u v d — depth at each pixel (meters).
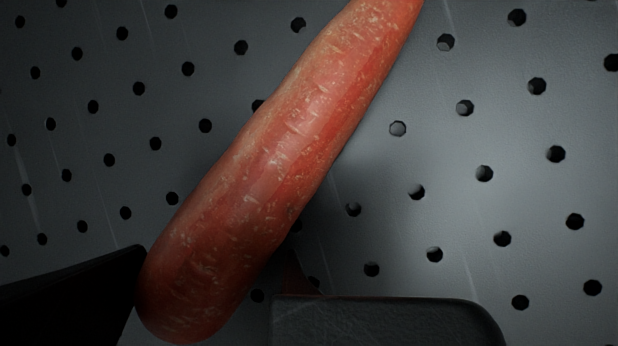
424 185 0.142
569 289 0.134
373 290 0.149
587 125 0.129
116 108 0.165
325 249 0.152
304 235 0.153
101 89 0.166
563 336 0.136
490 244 0.139
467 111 0.147
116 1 0.161
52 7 0.168
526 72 0.131
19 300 0.082
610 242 0.130
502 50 0.132
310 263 0.153
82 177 0.172
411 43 0.138
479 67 0.134
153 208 0.166
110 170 0.169
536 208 0.134
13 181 0.180
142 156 0.165
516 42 0.131
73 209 0.175
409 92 0.140
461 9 0.134
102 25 0.163
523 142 0.133
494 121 0.135
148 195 0.166
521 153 0.134
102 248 0.173
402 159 0.142
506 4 0.131
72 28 0.167
